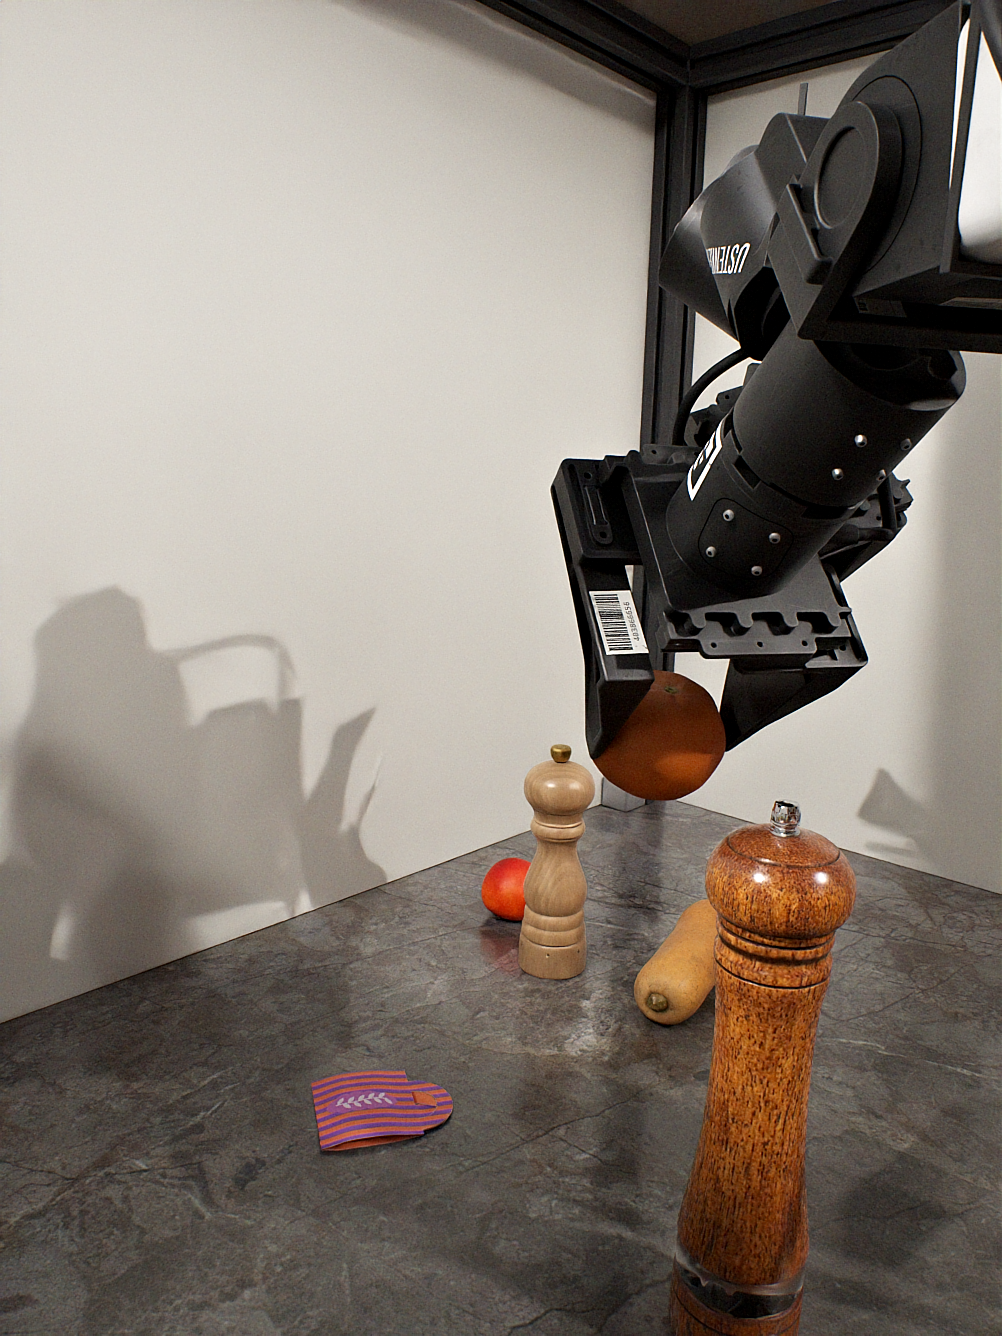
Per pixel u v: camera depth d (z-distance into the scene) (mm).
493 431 917
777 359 302
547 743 1052
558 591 1024
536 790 719
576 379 992
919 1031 681
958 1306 446
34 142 586
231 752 763
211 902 771
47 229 600
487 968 758
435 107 805
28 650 635
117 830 702
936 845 951
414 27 776
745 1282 400
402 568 862
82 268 620
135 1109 577
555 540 1008
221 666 744
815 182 253
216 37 658
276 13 687
